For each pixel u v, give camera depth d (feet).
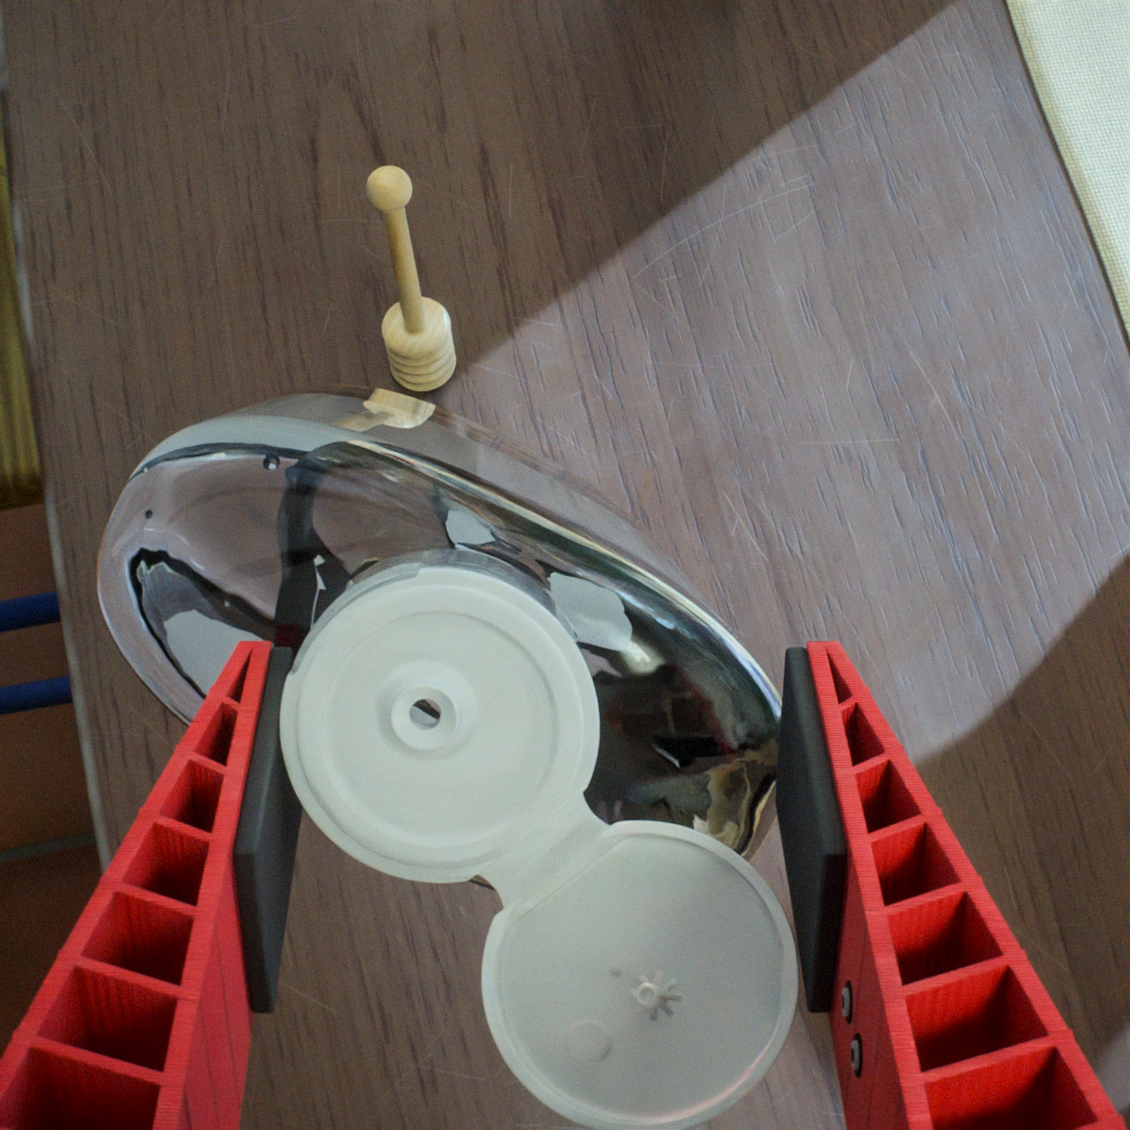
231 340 2.153
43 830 4.457
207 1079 0.498
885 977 0.506
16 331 3.267
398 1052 1.874
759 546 2.067
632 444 2.109
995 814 1.963
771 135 2.251
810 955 0.586
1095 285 2.183
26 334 2.161
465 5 2.318
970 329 2.161
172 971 0.534
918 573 2.057
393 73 2.281
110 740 1.986
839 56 2.292
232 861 0.554
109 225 2.207
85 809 4.478
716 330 2.158
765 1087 1.864
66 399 2.127
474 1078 1.866
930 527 2.076
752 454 2.105
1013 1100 0.487
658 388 2.133
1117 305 2.174
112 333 2.156
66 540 2.066
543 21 2.309
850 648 2.027
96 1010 0.505
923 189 2.226
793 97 2.270
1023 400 2.130
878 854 0.562
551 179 2.228
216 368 2.140
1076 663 2.022
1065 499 2.088
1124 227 2.208
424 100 2.267
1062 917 1.924
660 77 2.279
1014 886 1.936
